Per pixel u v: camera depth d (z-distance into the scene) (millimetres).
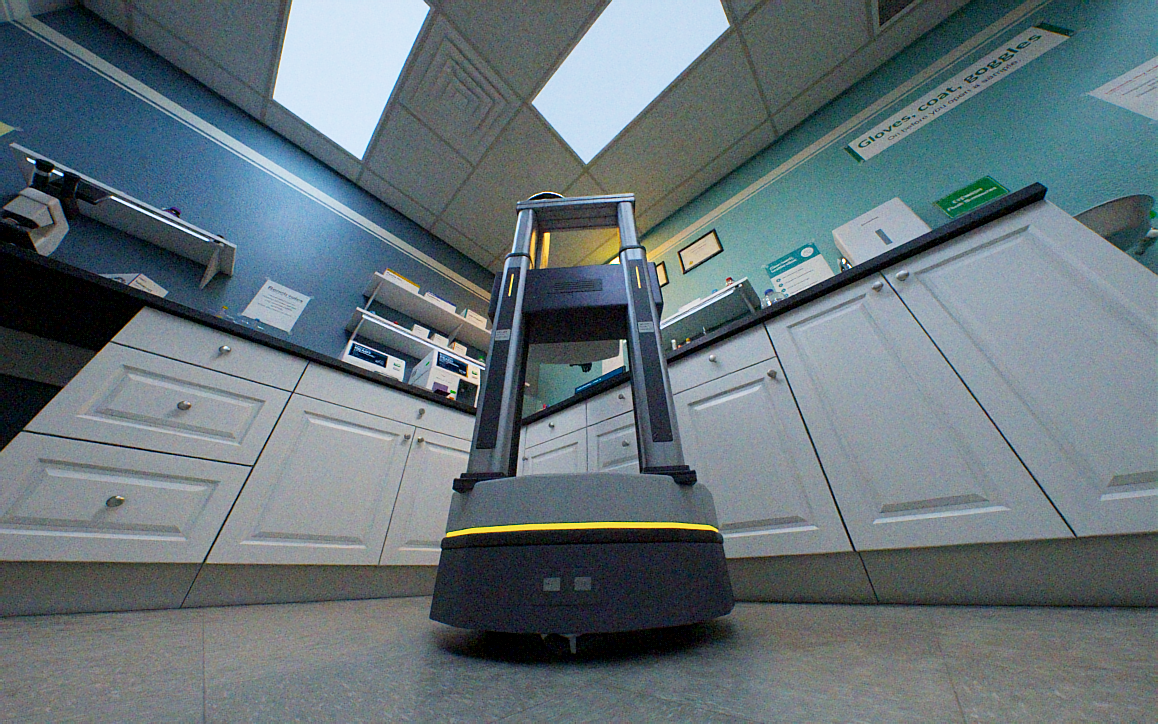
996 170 1306
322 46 1764
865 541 741
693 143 2271
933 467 710
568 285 866
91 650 439
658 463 584
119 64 1612
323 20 1674
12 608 704
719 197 2445
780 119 2139
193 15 1627
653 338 737
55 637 509
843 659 371
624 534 469
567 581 434
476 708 278
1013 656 339
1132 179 1027
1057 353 643
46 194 1020
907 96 1707
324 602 1066
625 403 1457
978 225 818
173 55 1757
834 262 1648
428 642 523
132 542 817
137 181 1509
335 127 2114
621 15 1703
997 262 765
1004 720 217
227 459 1012
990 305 745
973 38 1573
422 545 1356
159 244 1477
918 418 761
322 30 1708
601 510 484
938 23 1717
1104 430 567
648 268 886
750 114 2114
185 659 408
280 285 1823
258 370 1158
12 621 635
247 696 297
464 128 2160
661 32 1764
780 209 2013
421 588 1361
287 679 344
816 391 946
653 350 719
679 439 616
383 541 1251
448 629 631
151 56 1734
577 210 1112
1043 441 613
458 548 530
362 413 1373
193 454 960
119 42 1644
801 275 1746
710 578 508
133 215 1347
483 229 2836
